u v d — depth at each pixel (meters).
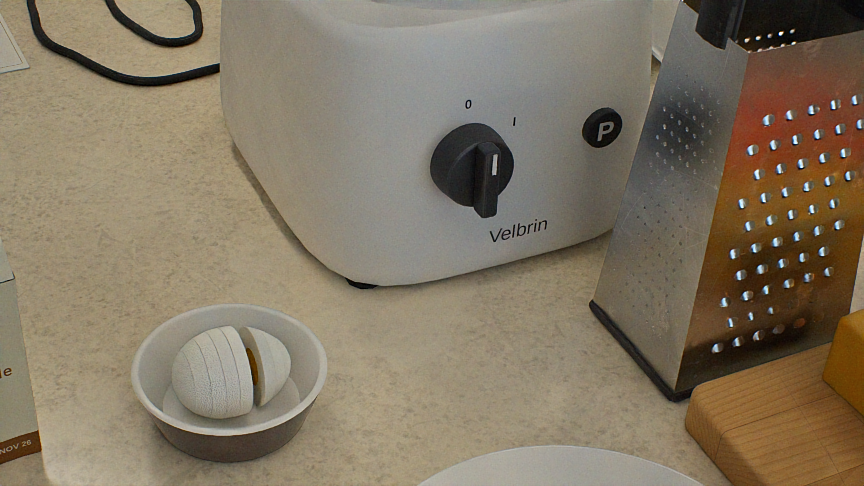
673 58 0.615
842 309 0.687
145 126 0.839
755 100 0.582
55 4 0.961
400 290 0.723
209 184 0.792
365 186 0.675
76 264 0.726
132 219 0.761
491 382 0.669
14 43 0.911
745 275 0.638
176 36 0.932
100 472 0.607
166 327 0.642
